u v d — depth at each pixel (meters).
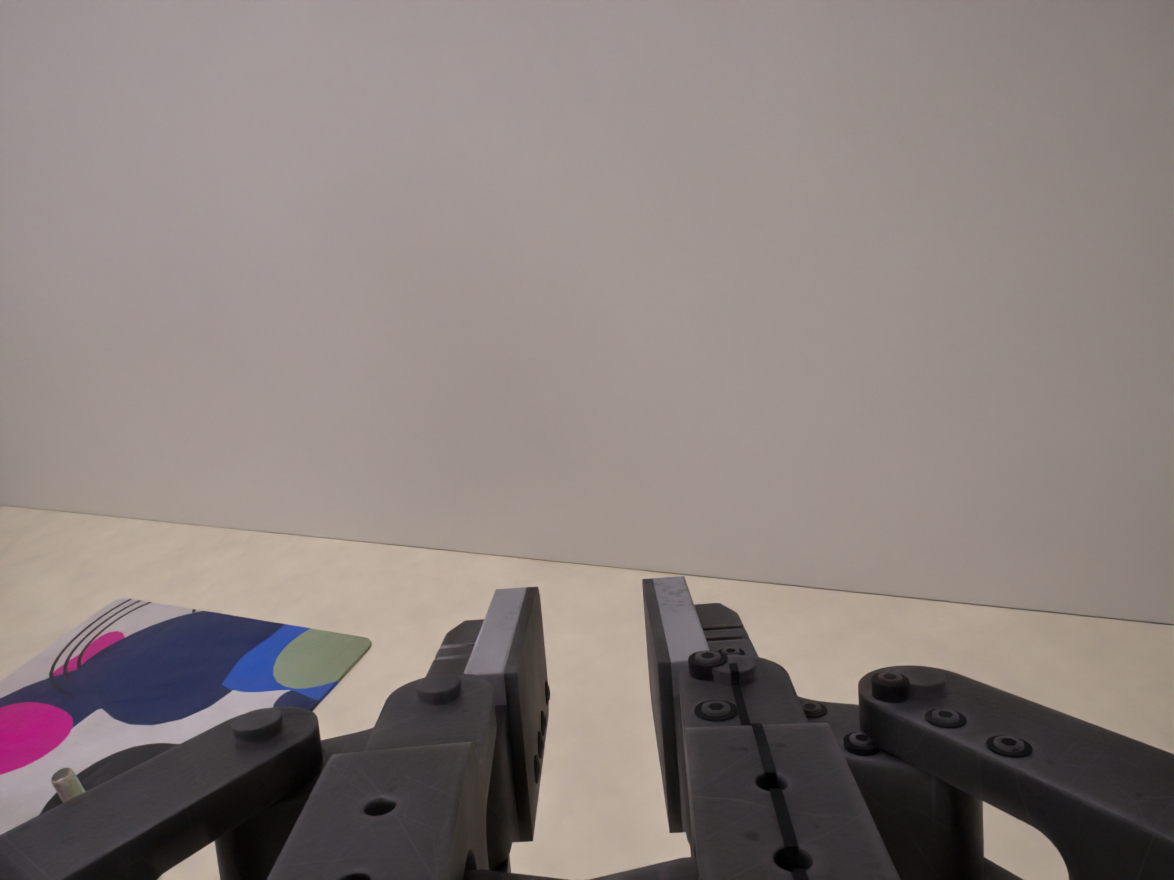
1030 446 0.509
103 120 0.692
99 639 0.723
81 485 0.957
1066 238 0.451
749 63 0.475
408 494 0.747
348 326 0.686
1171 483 0.486
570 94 0.525
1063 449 0.502
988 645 0.535
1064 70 0.419
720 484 0.610
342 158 0.614
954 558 0.562
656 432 0.612
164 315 0.770
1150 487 0.492
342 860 0.057
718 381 0.573
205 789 0.078
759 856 0.054
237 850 0.084
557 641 0.615
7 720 0.642
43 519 0.988
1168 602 0.518
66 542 0.919
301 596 0.733
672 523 0.644
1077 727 0.076
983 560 0.555
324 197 0.637
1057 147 0.435
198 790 0.078
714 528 0.630
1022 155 0.442
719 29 0.474
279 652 0.659
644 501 0.645
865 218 0.488
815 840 0.055
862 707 0.086
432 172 0.589
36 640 0.745
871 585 0.598
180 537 0.881
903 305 0.501
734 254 0.529
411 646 0.641
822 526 0.592
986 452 0.521
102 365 0.841
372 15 0.554
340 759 0.071
